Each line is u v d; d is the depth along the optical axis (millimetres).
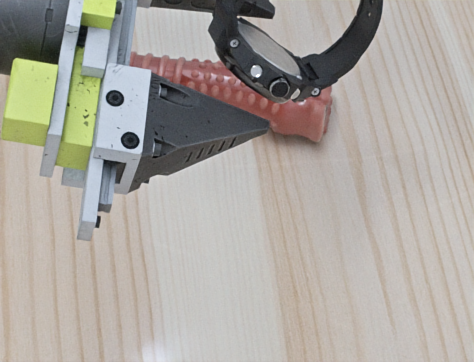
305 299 741
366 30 556
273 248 765
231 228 774
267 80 531
